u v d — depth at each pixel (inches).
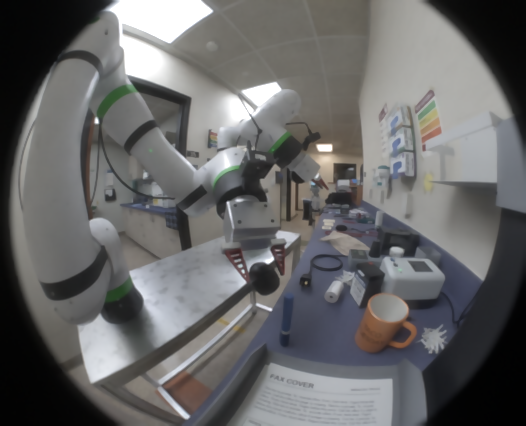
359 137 140.32
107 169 96.59
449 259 10.13
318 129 134.57
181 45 28.16
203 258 24.38
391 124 26.93
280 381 5.58
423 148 17.84
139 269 17.74
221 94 62.79
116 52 2.93
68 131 2.25
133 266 69.32
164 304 12.39
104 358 3.26
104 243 6.91
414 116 18.38
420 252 13.71
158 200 72.93
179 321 10.69
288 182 187.60
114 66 3.91
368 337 6.80
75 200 3.48
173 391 15.03
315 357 7.38
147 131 9.54
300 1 14.54
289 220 195.78
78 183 3.74
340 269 19.39
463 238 8.54
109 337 5.44
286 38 32.01
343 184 124.24
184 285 16.47
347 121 105.53
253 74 55.79
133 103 7.70
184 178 12.82
